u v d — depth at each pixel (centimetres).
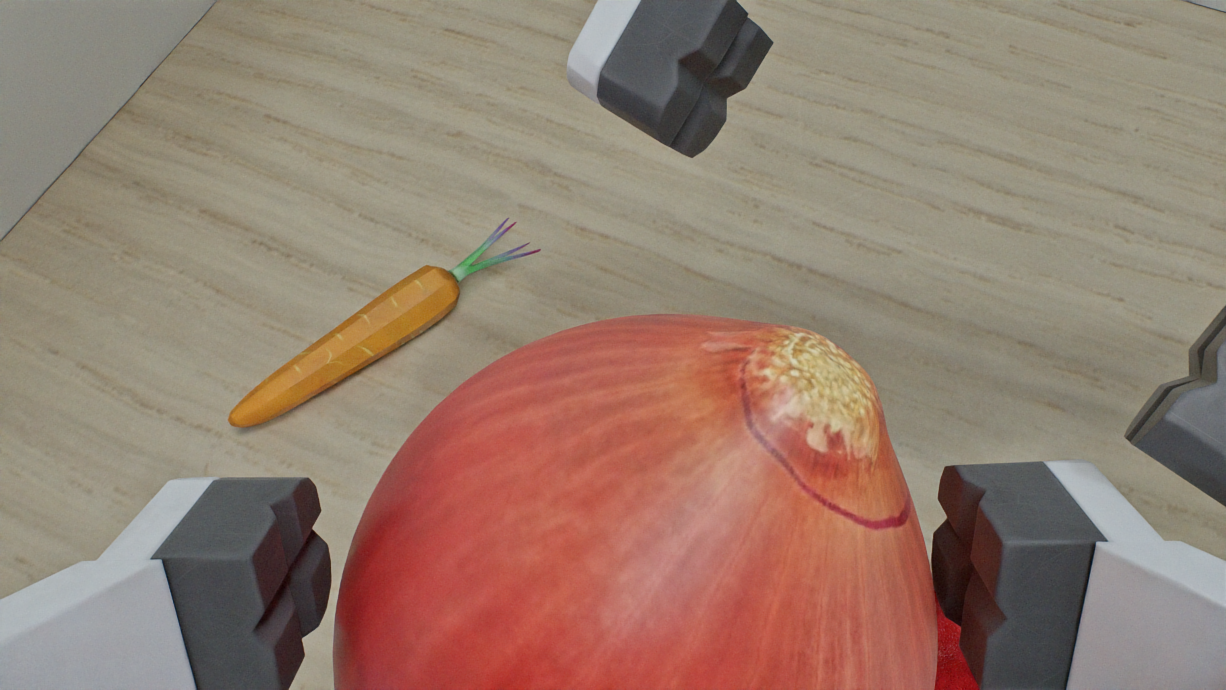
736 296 53.5
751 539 8.0
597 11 10.6
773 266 54.4
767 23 63.1
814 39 62.4
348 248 55.2
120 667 8.3
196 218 56.2
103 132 59.3
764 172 57.4
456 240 55.4
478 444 9.0
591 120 59.4
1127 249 54.7
